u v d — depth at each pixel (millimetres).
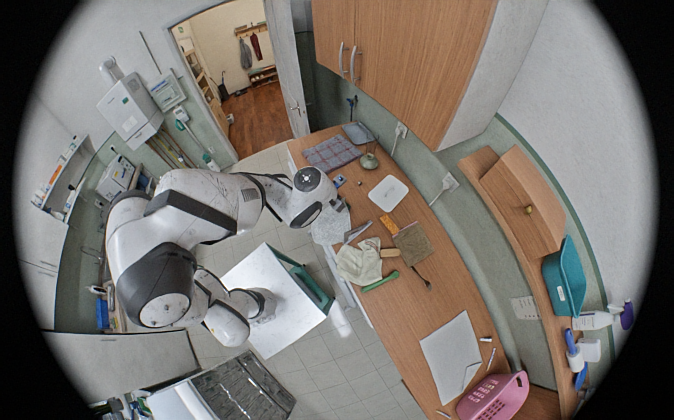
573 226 158
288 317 596
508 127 319
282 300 635
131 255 82
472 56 152
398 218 837
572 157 140
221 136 1820
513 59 157
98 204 682
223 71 2901
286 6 486
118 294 54
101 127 569
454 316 559
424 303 617
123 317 429
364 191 921
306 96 1975
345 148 1061
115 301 442
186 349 876
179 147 1487
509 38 109
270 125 2691
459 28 136
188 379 347
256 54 3003
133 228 100
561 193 195
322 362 1078
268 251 748
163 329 788
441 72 227
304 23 1140
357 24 330
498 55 146
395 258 738
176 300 104
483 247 571
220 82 3203
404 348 517
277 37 877
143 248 95
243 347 1107
